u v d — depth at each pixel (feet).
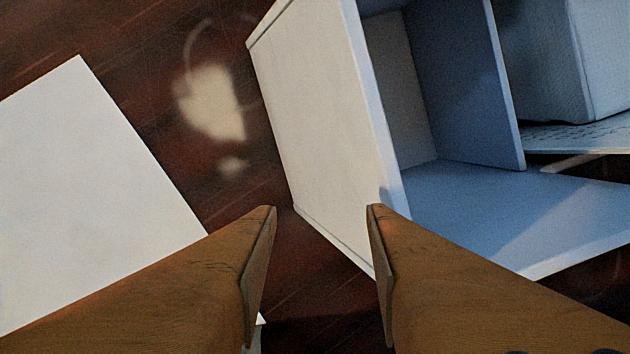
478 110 1.074
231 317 0.287
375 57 1.271
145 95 1.192
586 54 1.039
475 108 1.083
